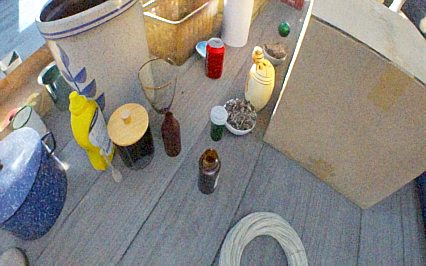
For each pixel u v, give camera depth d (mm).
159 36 625
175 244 357
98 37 314
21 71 646
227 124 467
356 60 231
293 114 377
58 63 344
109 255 339
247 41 771
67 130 519
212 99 577
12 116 532
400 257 280
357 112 270
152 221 382
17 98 609
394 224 326
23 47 2572
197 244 356
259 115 540
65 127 525
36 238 333
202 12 631
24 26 3169
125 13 332
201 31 688
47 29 273
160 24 582
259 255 337
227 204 401
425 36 767
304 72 310
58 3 382
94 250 342
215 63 573
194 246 354
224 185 426
